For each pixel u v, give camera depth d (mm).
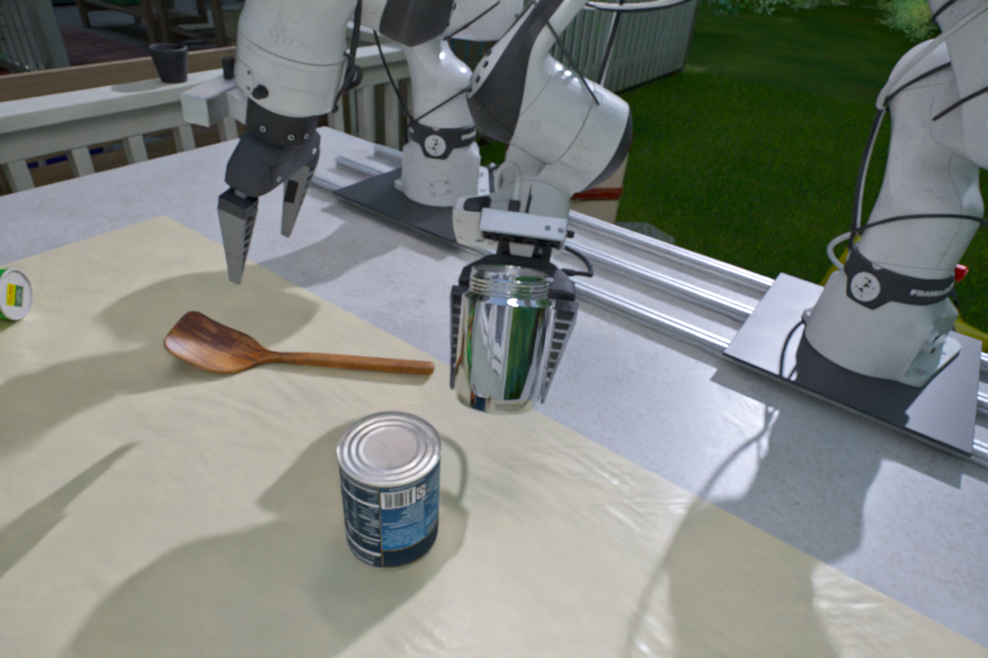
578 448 695
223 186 1208
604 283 1009
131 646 480
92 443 646
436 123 1072
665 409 762
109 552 545
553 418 733
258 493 610
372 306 900
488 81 606
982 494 685
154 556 545
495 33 983
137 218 1070
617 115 640
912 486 687
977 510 665
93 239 997
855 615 550
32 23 3704
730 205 3400
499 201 684
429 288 954
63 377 725
